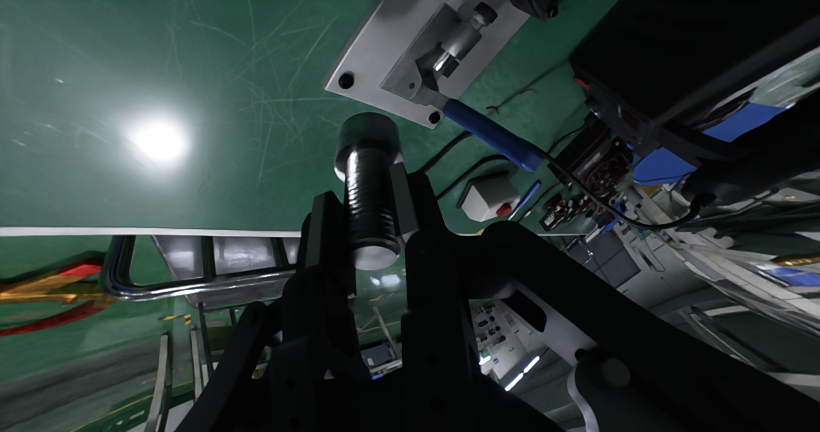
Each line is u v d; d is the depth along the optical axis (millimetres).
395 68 186
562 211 711
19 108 122
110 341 1569
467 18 172
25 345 1300
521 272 58
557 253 58
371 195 98
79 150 138
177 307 1604
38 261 951
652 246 6891
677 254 2069
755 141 202
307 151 231
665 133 235
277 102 179
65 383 1762
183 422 57
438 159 314
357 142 110
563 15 210
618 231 7729
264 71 154
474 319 8696
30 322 1186
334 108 209
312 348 58
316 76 178
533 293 55
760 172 198
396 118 247
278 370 55
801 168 195
